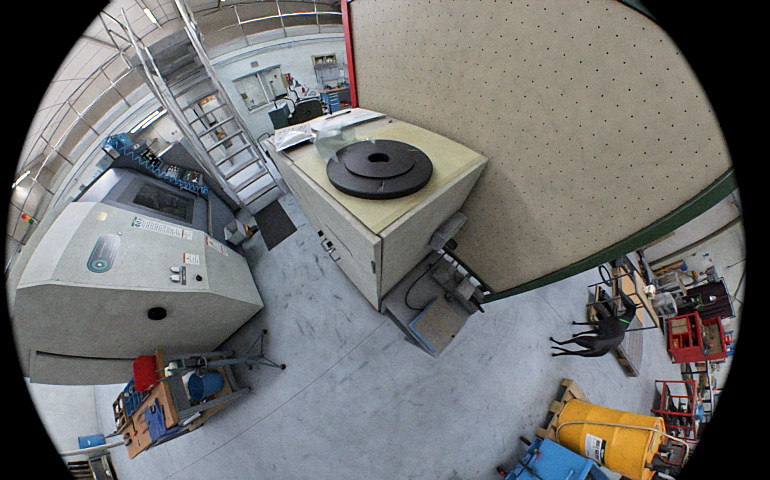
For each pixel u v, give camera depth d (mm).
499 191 416
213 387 863
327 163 302
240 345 1347
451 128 398
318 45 2679
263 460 791
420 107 414
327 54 3052
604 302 1127
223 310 1028
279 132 385
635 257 1581
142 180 671
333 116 489
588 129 134
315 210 466
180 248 794
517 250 482
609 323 737
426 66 291
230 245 1517
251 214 2208
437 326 601
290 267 1778
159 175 800
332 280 1692
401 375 1245
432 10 151
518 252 482
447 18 154
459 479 703
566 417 658
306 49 2620
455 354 1298
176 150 1047
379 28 254
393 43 279
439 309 633
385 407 1114
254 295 1400
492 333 1354
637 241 127
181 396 562
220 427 888
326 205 302
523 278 519
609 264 1578
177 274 674
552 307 1396
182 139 1098
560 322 1296
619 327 615
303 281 1693
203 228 1167
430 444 920
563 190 253
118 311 314
